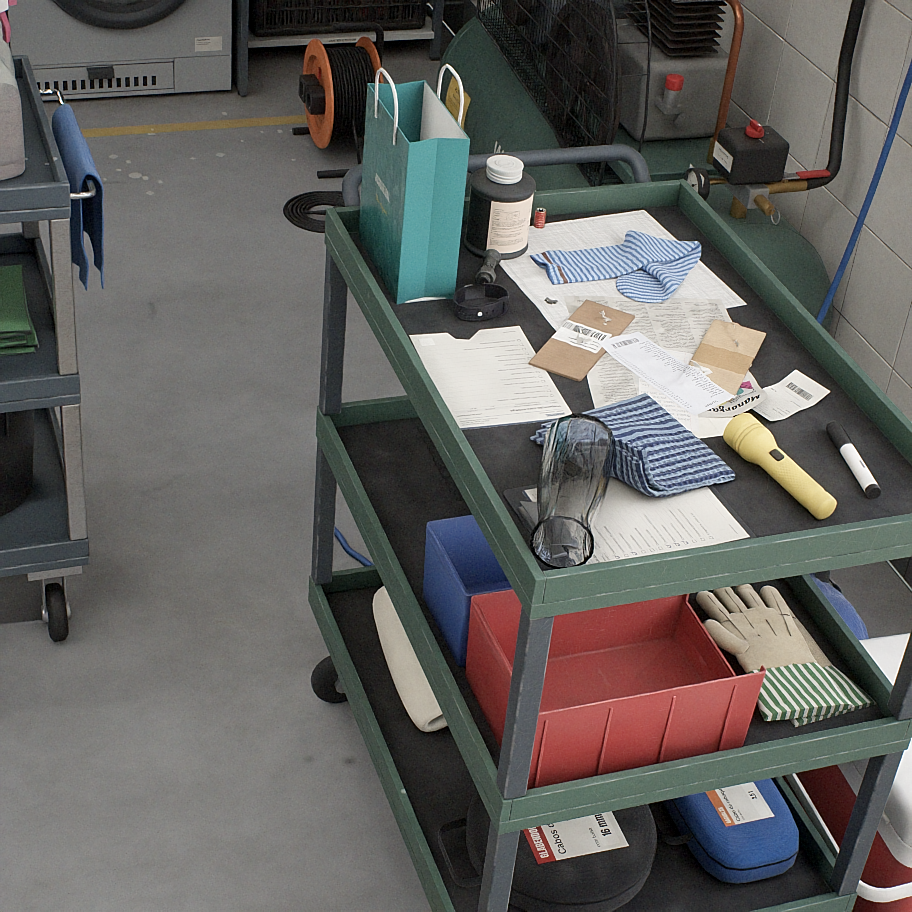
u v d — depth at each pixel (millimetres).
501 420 1999
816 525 1884
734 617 2216
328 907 2463
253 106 4663
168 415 3434
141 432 3378
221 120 4574
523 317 2195
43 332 2693
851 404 2093
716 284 2307
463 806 2378
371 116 2197
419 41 5140
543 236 2377
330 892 2485
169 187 4235
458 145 2088
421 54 5059
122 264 3907
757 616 2219
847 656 2193
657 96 3258
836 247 3281
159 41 4551
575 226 2409
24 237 2855
